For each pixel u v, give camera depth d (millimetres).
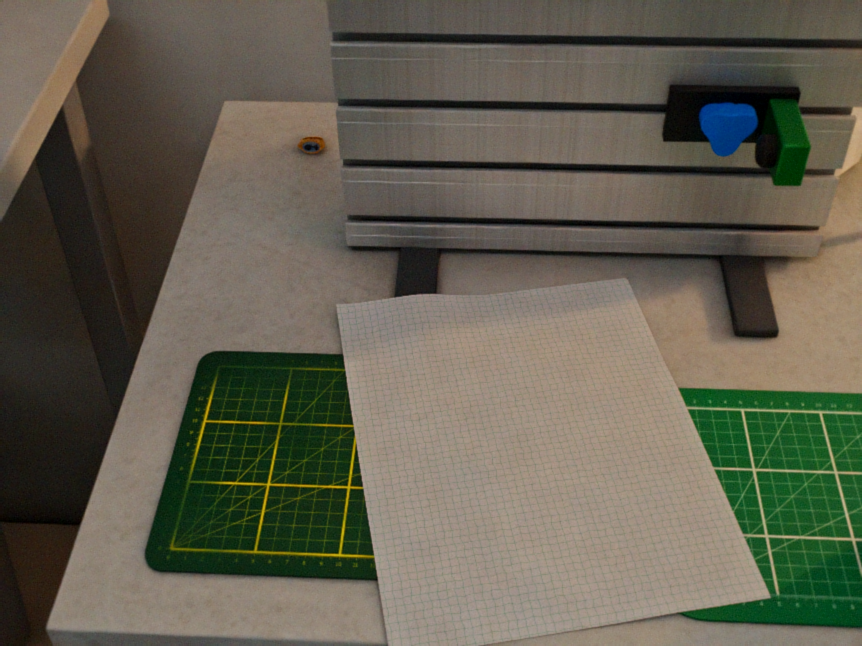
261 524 680
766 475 701
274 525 679
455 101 780
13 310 1301
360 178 815
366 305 810
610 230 835
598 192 812
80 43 926
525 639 624
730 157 784
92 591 651
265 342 796
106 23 1039
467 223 843
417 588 646
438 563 657
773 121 727
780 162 711
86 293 1124
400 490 696
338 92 767
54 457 1484
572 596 640
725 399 747
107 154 1141
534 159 795
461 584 647
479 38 746
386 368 772
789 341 788
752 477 700
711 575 648
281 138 978
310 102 1019
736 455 713
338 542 670
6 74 871
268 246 873
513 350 784
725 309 813
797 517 677
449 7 719
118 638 636
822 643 619
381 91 764
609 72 744
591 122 771
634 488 694
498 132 781
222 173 942
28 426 1443
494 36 744
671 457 711
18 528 1445
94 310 1140
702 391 752
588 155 790
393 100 782
